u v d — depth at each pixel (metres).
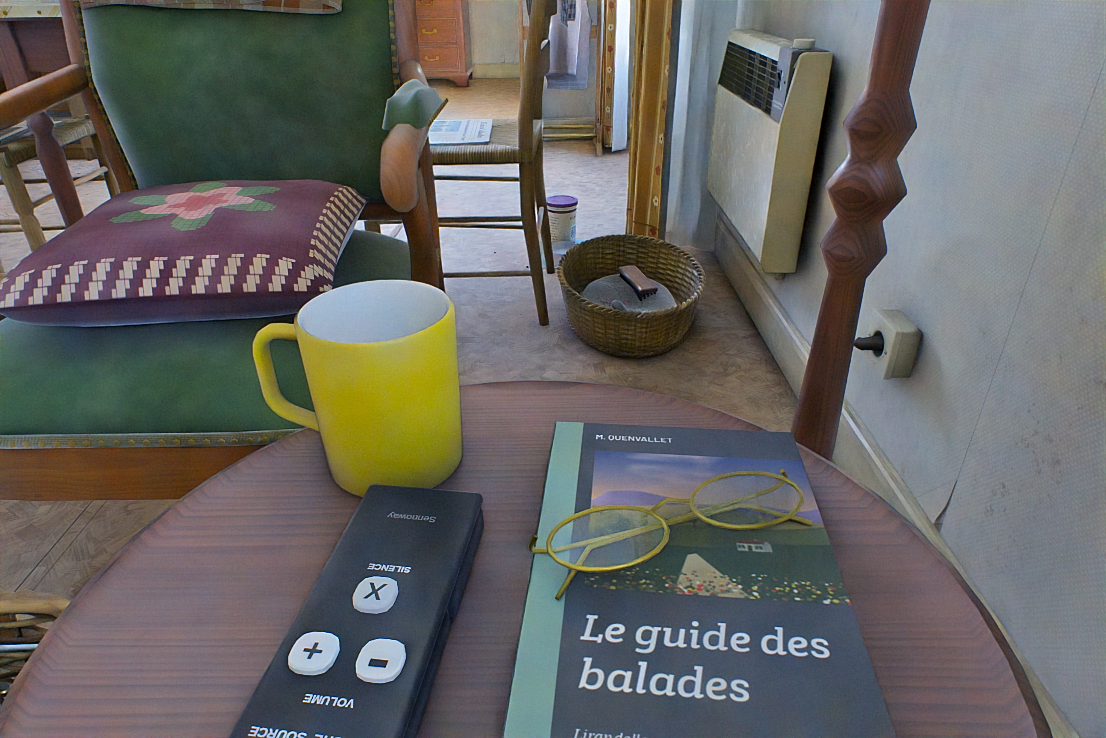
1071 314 0.723
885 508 0.362
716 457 0.365
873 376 1.171
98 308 0.773
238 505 0.374
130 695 0.276
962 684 0.277
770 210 1.406
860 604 0.312
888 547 0.342
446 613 0.292
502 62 5.796
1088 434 0.702
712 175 1.890
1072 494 0.725
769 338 1.681
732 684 0.250
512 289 2.013
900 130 0.500
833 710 0.241
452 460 0.386
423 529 0.322
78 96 3.271
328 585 0.293
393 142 0.729
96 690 0.278
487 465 0.402
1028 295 0.788
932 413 0.990
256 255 0.776
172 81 1.019
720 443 0.375
